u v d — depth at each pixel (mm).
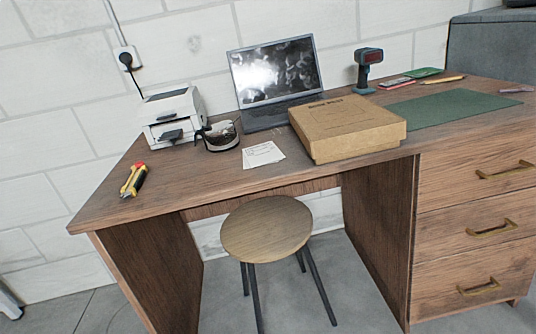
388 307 1072
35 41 950
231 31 1015
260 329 949
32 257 1321
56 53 972
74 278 1408
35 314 1377
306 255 916
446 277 839
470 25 1002
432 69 1071
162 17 968
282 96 1034
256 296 905
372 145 594
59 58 979
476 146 644
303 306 1142
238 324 1127
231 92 1111
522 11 844
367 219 1081
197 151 812
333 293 1168
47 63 981
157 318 825
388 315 1045
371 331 1007
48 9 915
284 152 696
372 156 605
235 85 1016
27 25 928
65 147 1117
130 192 631
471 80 904
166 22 975
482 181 693
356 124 612
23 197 1185
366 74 968
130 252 762
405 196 742
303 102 980
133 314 1265
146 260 841
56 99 1036
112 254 677
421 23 1091
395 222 840
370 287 1160
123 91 1054
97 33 962
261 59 1009
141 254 820
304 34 1009
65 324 1290
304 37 1008
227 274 1366
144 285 795
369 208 1031
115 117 1092
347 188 1248
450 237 766
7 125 1053
